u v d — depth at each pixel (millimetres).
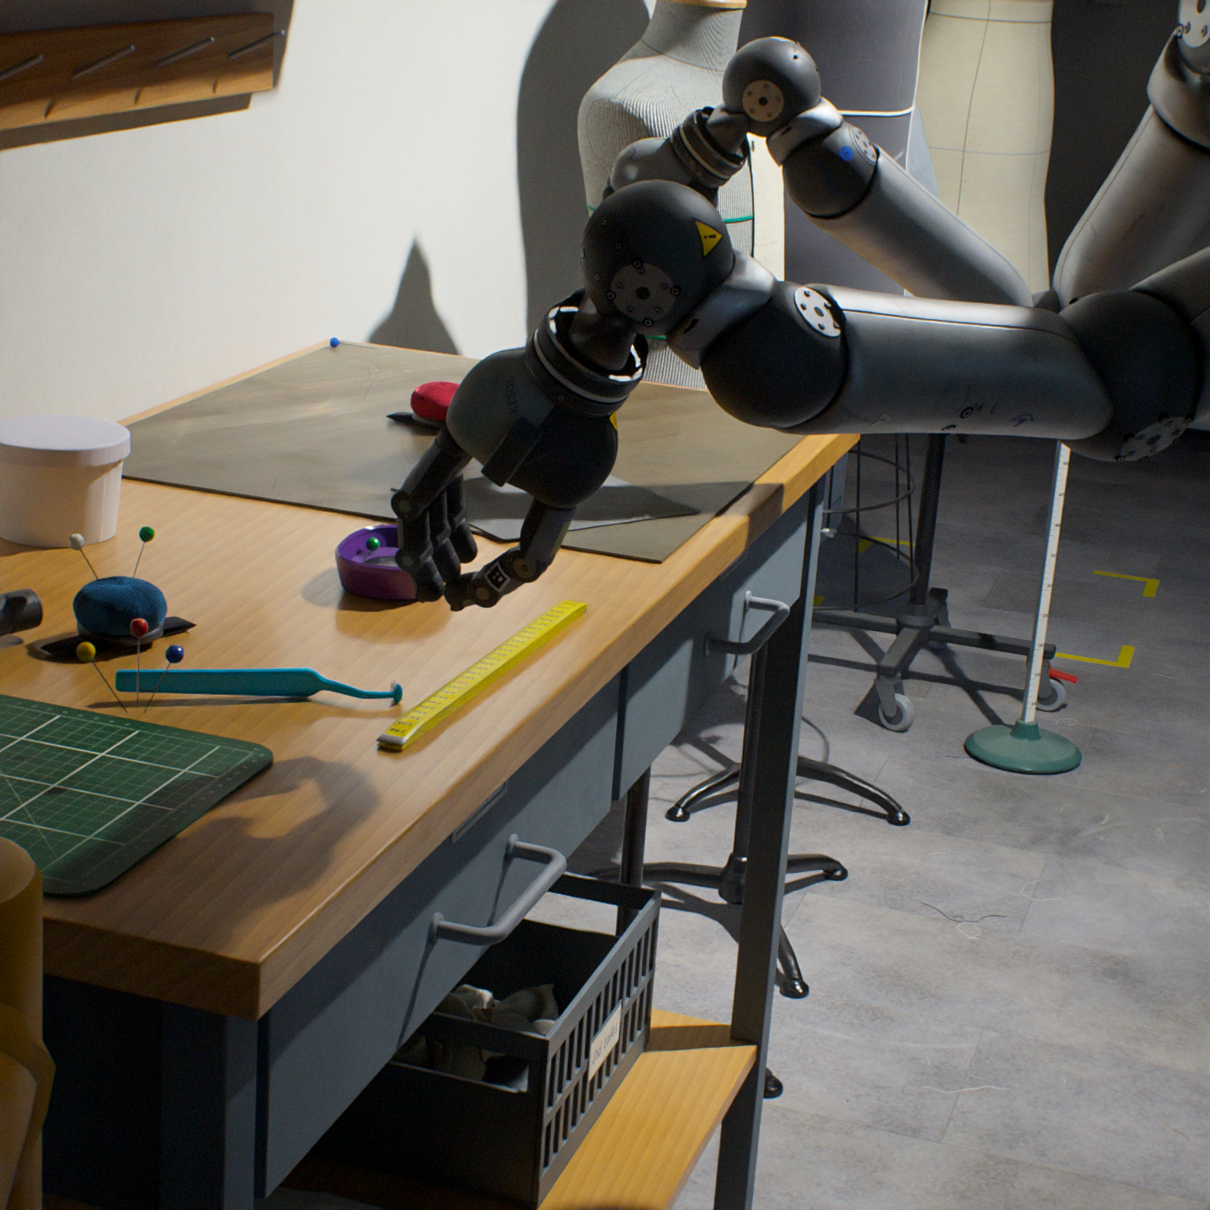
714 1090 2296
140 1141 1168
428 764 1293
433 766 1291
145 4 1953
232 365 2216
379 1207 1991
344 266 2428
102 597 1423
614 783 1708
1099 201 1875
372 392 2149
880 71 2757
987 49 3736
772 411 1165
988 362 1241
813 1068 2847
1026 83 3749
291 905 1110
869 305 1193
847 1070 2848
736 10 2435
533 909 3222
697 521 1802
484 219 2800
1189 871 3508
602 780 1658
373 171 2461
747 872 2344
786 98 1790
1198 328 1339
